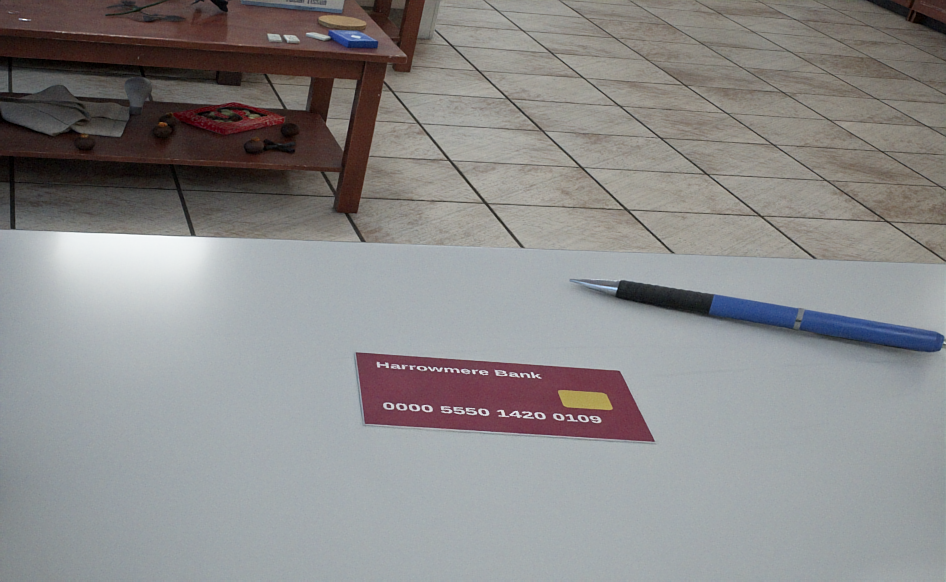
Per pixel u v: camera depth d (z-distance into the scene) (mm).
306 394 472
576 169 3937
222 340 501
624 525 423
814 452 482
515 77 4799
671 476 454
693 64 5338
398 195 3544
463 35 5280
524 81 4765
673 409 498
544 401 489
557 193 3722
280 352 499
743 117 4706
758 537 426
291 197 3431
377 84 3225
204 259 566
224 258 570
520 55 5106
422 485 429
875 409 520
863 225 3813
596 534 416
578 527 418
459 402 480
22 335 485
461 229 3380
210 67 3131
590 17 5894
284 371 486
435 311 549
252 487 415
